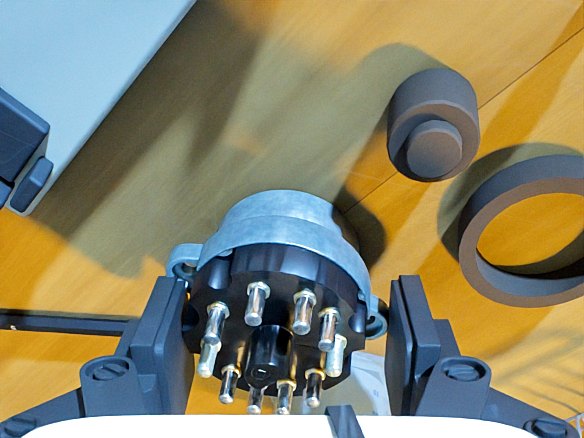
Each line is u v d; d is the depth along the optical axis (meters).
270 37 0.153
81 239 0.206
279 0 0.147
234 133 0.173
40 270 0.218
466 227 0.177
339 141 0.171
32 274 0.220
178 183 0.186
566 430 0.139
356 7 0.146
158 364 0.160
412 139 0.149
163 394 0.165
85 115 0.160
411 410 0.162
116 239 0.204
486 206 0.171
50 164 0.170
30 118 0.159
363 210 0.186
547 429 0.137
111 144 0.179
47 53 0.149
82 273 0.217
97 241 0.206
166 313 0.170
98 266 0.214
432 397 0.141
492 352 0.224
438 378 0.147
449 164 0.153
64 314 0.233
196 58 0.159
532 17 0.144
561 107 0.158
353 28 0.150
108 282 0.219
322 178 0.180
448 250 0.194
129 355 0.168
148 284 0.217
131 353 0.157
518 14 0.144
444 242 0.192
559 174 0.163
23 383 0.267
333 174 0.179
